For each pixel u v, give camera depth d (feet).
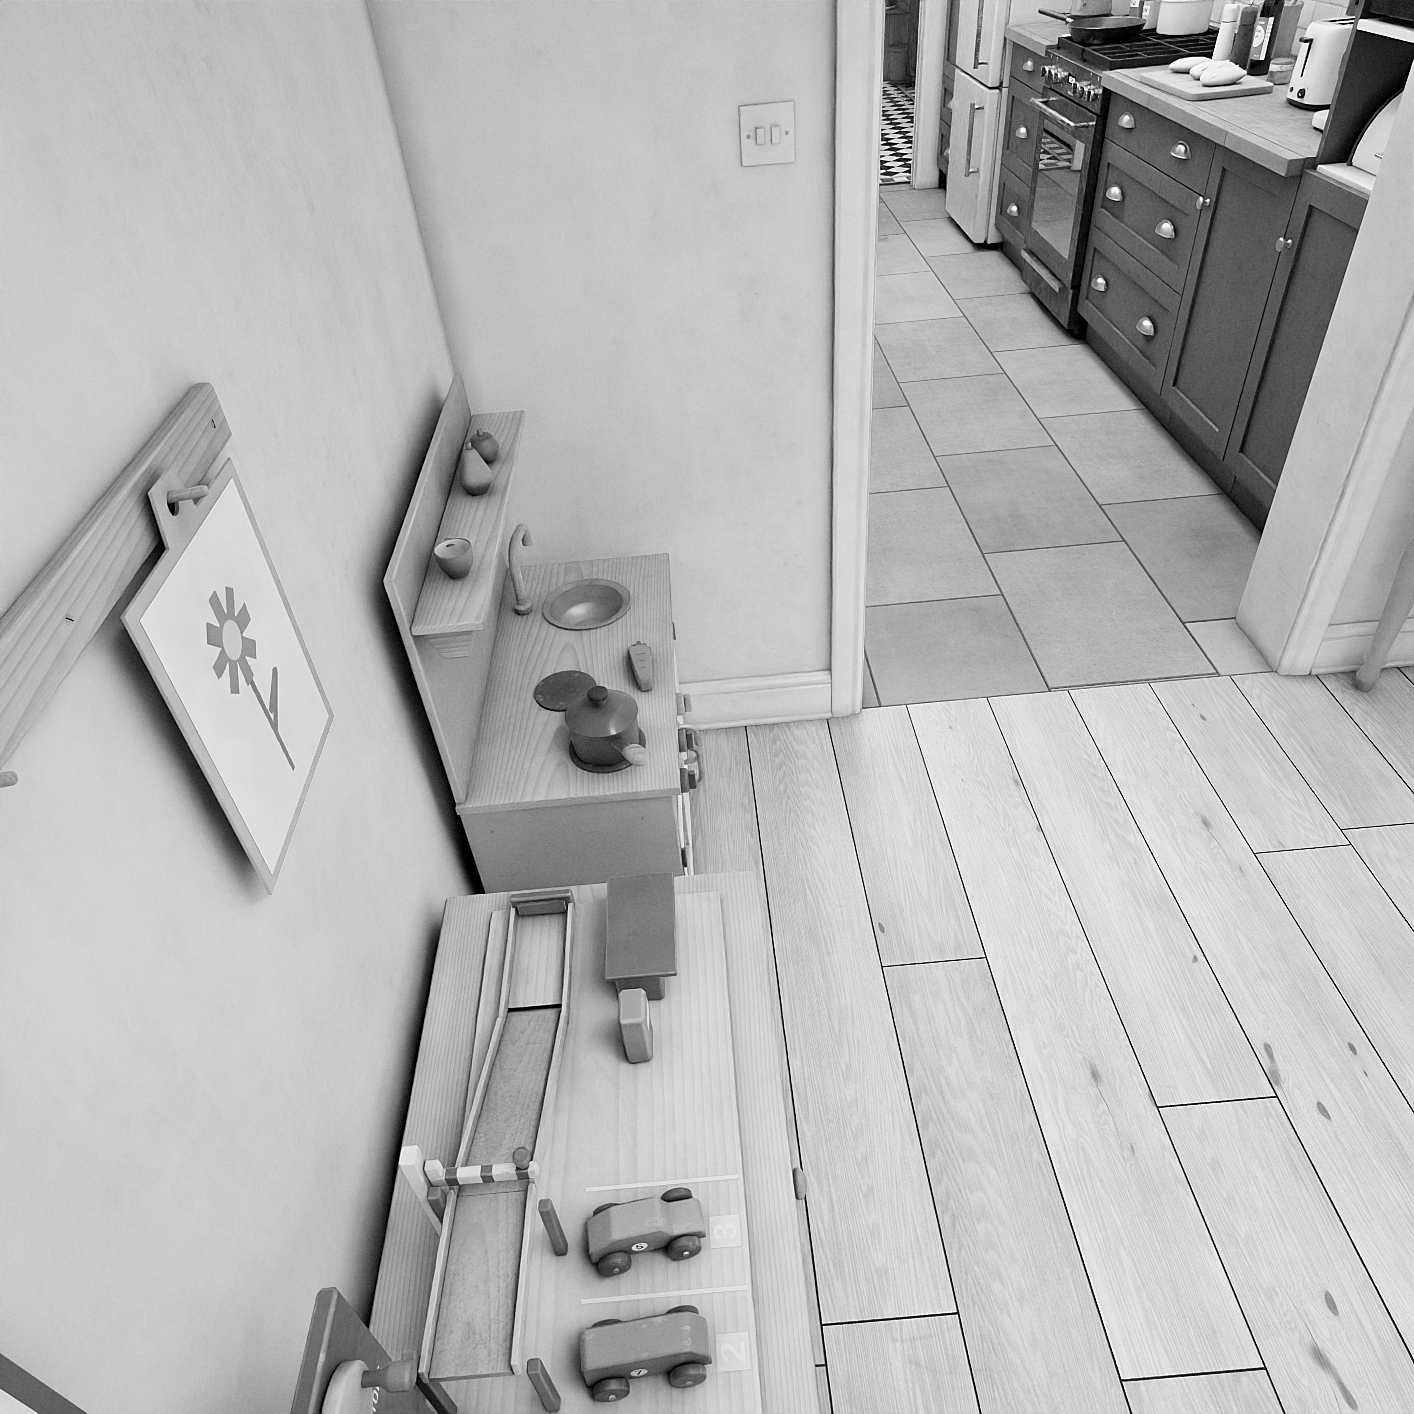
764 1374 3.012
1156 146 10.275
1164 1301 4.599
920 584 9.085
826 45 5.059
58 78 2.290
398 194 5.108
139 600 2.267
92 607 2.150
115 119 2.514
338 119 4.261
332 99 4.206
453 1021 4.012
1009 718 7.648
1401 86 7.566
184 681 2.429
